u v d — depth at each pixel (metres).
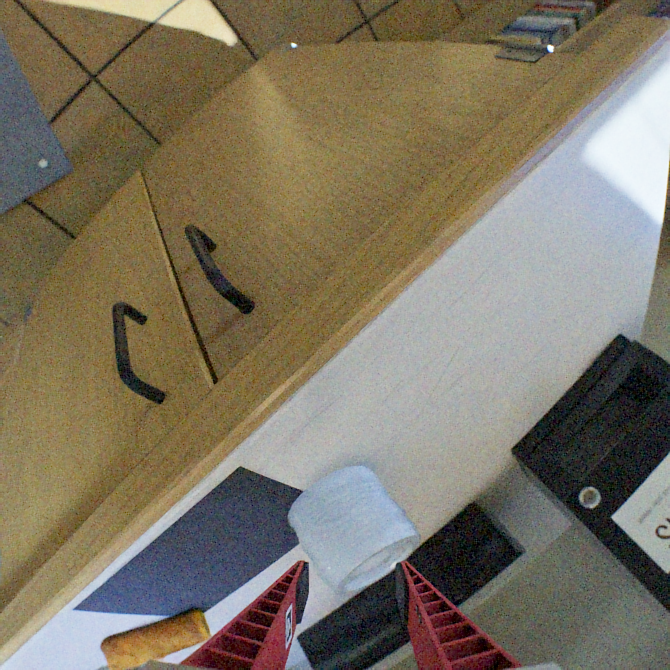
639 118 0.217
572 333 0.342
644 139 0.234
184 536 0.217
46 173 0.718
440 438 0.313
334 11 0.833
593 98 0.185
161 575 0.230
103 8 0.600
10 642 0.198
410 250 0.190
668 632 0.411
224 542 0.242
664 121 0.236
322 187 0.323
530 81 0.267
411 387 0.246
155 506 0.192
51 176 0.728
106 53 0.657
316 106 0.428
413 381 0.243
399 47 0.417
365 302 0.189
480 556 0.439
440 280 0.203
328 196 0.312
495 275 0.226
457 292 0.216
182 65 0.753
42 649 0.217
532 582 0.553
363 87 0.396
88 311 0.475
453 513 0.471
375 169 0.300
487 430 0.359
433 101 0.314
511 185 0.191
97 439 0.313
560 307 0.298
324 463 0.246
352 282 0.198
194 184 0.492
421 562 0.469
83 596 0.204
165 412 0.280
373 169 0.301
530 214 0.211
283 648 0.108
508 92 0.272
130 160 0.817
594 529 0.339
